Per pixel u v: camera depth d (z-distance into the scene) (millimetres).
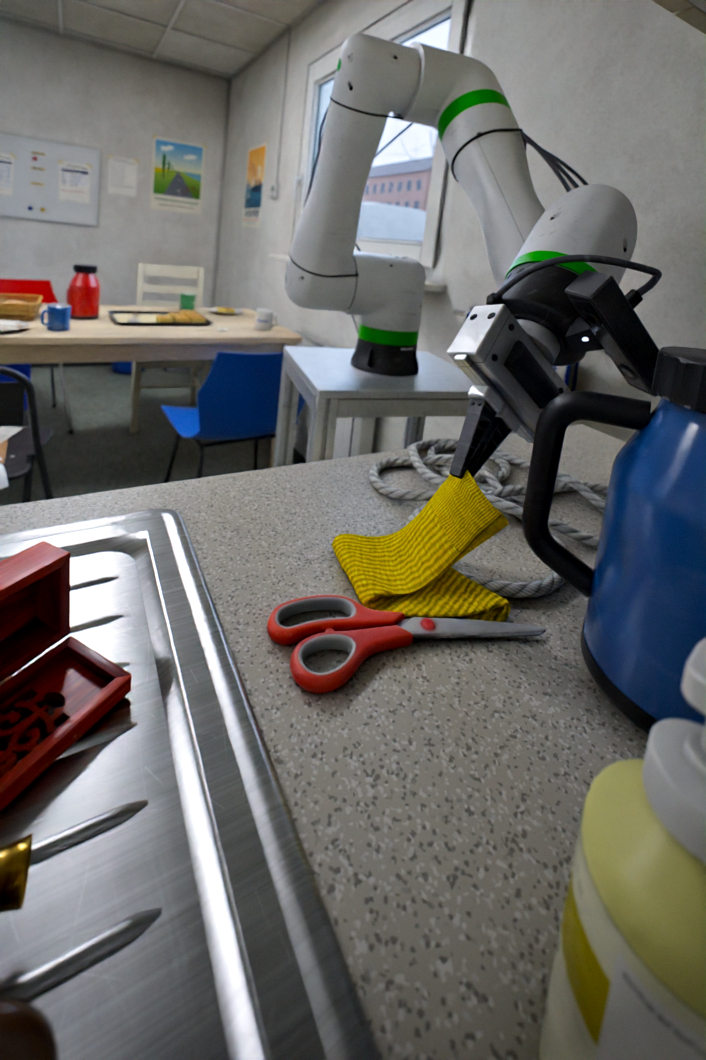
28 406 1349
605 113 1216
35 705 281
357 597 401
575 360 474
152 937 200
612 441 845
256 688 310
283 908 208
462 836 243
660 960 133
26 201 3606
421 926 209
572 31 1305
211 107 4155
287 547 456
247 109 3758
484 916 214
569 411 362
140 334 1982
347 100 784
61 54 3584
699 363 299
